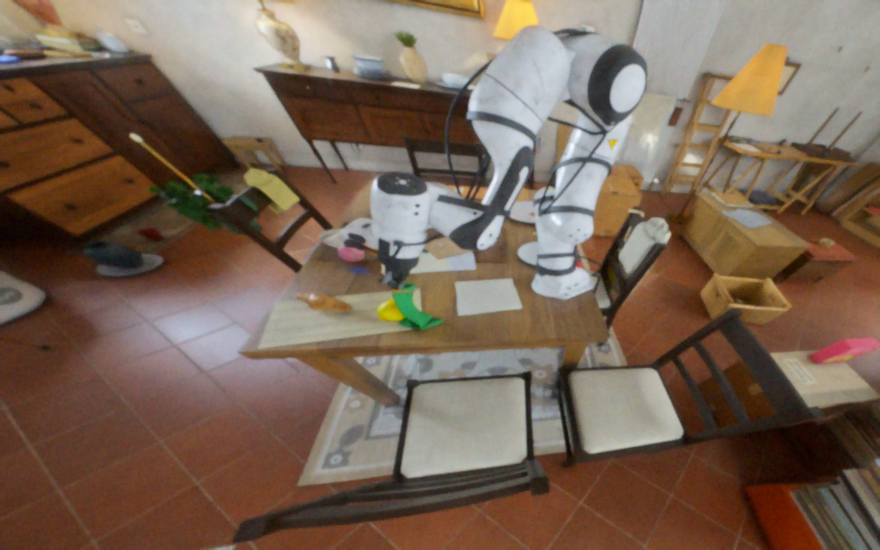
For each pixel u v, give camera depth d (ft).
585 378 3.519
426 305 2.876
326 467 3.689
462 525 3.469
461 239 1.747
